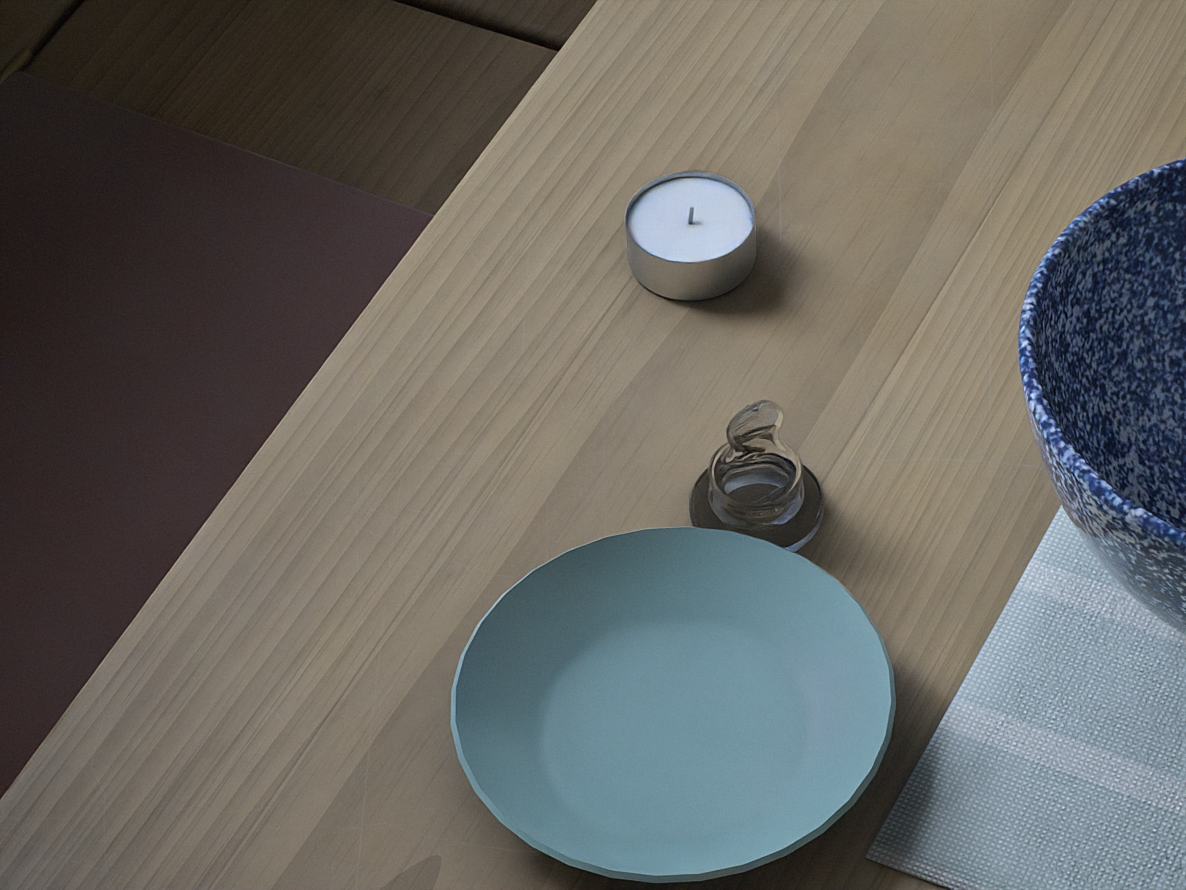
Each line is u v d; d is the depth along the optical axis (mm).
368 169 1493
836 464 990
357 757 932
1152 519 852
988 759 919
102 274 1412
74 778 932
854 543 971
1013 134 1073
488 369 1020
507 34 1554
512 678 933
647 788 915
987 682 935
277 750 935
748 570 948
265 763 932
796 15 1113
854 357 1016
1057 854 898
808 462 991
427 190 1483
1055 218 1048
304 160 1499
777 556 946
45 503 1334
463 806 920
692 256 1025
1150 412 955
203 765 932
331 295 1397
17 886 910
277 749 935
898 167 1066
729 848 894
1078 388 933
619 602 950
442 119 1511
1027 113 1078
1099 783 911
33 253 1422
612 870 881
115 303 1401
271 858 912
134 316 1396
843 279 1036
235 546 982
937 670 940
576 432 1003
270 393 1365
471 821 916
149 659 957
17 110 1479
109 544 1319
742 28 1110
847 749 910
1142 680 932
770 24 1111
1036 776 914
